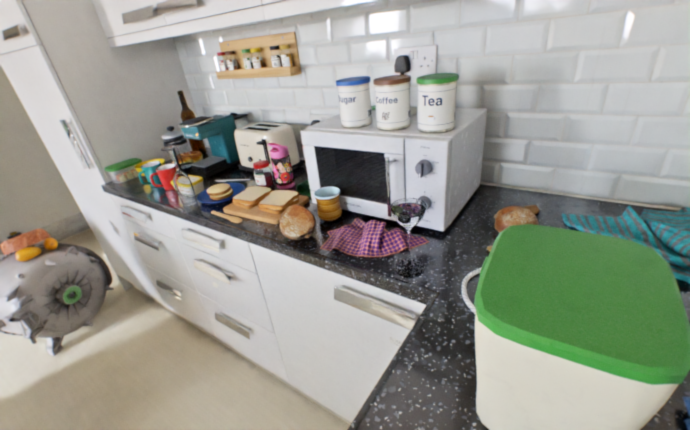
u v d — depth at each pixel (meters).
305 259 0.913
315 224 0.954
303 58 1.326
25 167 2.831
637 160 0.882
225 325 1.463
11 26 1.380
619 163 0.906
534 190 1.058
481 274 0.430
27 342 2.034
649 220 0.836
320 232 0.984
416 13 1.022
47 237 1.911
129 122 1.638
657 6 0.743
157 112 1.734
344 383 1.152
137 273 1.997
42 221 2.995
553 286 0.392
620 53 0.808
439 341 0.605
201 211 1.204
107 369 1.788
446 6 0.968
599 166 0.935
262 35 1.389
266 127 1.417
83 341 1.989
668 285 0.374
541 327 0.344
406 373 0.557
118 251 2.013
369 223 0.914
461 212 0.993
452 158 0.816
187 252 1.413
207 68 1.674
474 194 1.083
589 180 0.964
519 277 0.412
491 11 0.914
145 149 1.723
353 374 1.089
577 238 0.466
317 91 1.360
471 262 0.788
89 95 1.488
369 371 1.025
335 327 1.021
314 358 1.194
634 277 0.390
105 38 1.493
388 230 0.951
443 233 0.907
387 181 0.861
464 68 1.015
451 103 0.799
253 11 0.979
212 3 1.053
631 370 0.298
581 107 0.898
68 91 1.426
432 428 0.477
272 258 1.046
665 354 0.304
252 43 1.427
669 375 0.291
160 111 1.745
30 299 1.761
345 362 1.083
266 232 1.020
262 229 1.039
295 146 1.429
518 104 0.978
